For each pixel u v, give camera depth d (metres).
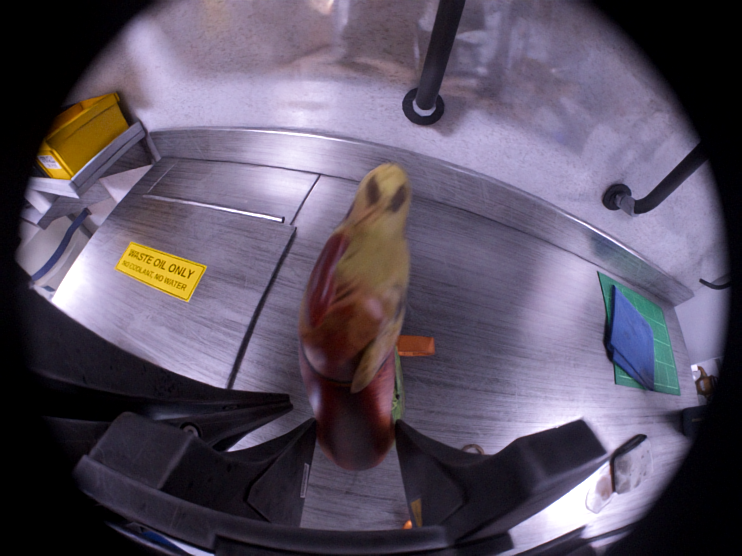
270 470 0.057
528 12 0.124
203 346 0.216
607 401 0.237
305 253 0.293
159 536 0.123
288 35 0.193
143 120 0.299
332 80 0.245
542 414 0.227
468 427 0.217
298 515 0.077
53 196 0.335
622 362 0.262
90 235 0.907
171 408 0.065
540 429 0.218
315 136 0.309
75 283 0.211
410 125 0.284
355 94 0.259
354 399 0.072
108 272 0.231
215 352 0.216
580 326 0.293
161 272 0.245
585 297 0.322
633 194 0.238
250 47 0.205
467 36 0.168
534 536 0.151
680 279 0.310
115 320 0.205
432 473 0.066
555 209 0.309
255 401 0.093
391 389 0.083
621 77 0.132
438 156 0.315
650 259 0.313
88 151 0.226
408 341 0.232
